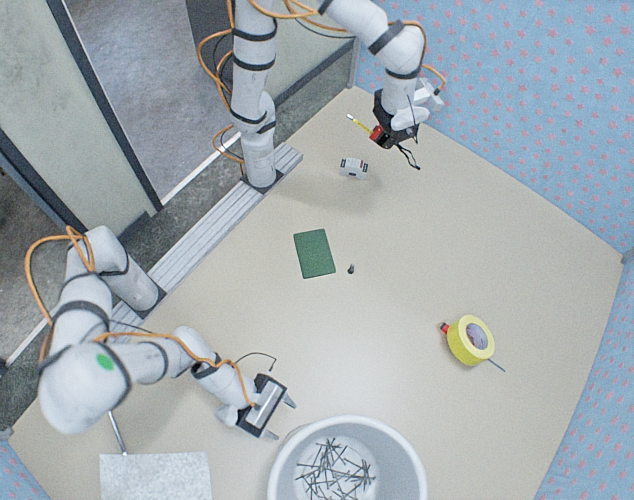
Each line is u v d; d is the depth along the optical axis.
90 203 1.685
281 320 1.053
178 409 0.934
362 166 1.225
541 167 1.193
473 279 1.126
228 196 1.190
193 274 1.103
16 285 1.923
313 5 2.169
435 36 1.098
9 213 2.135
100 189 1.693
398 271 1.130
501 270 1.142
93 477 0.836
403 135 0.875
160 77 2.699
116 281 0.832
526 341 1.042
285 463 0.670
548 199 1.265
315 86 2.676
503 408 0.957
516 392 0.976
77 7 3.255
